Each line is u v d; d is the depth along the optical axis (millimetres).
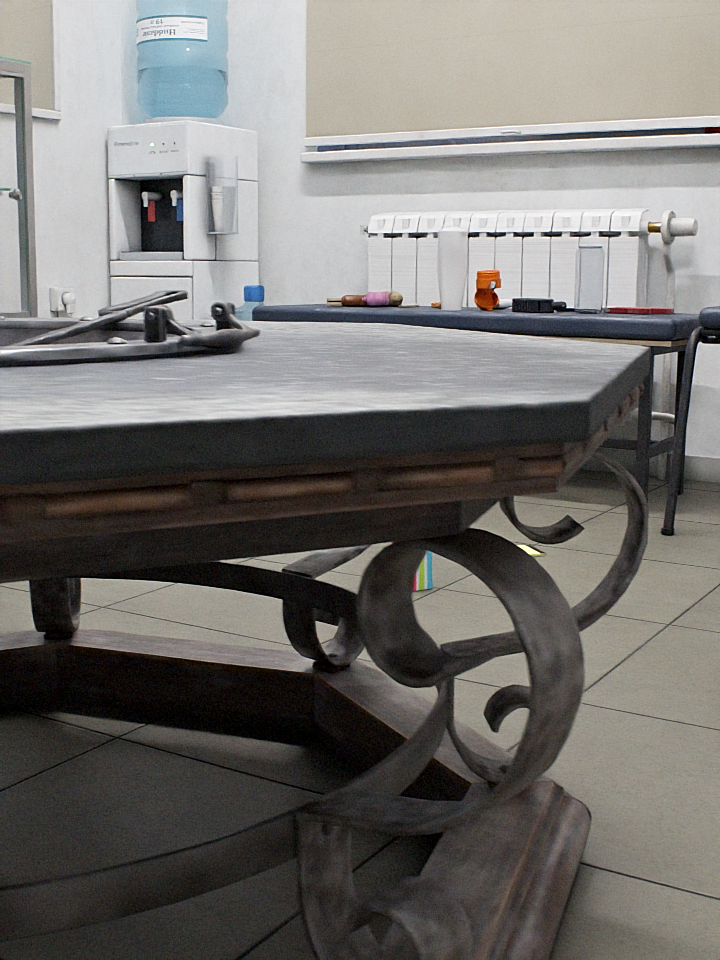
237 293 3644
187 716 1466
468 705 1520
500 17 3249
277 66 3660
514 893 915
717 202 3038
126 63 3602
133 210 3631
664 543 2434
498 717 1068
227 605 1964
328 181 3624
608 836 1165
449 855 967
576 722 1463
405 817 720
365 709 1290
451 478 595
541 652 631
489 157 3344
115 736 1408
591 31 3123
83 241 3530
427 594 2040
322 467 564
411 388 656
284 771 1315
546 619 644
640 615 1922
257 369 767
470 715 1485
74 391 629
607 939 982
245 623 1865
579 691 662
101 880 682
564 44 3166
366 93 3494
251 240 3677
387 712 1282
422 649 720
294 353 912
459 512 673
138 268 3545
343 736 1345
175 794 1253
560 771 1319
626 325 2665
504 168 3325
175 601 1984
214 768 1320
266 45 3669
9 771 1304
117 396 600
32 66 3283
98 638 1529
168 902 707
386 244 3422
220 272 3565
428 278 3368
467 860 958
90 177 3527
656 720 1470
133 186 3620
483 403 585
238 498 545
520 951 861
